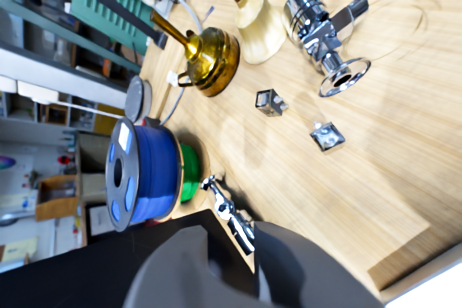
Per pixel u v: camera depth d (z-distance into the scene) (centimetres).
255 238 10.6
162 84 41.6
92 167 276.5
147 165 20.3
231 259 20.7
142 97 43.0
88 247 13.8
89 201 198.8
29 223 183.3
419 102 12.2
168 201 23.9
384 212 13.2
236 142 24.7
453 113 11.1
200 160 30.2
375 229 13.5
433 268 10.8
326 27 14.0
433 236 11.4
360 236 14.2
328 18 13.9
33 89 45.6
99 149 262.1
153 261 5.7
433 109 11.7
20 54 40.9
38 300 10.1
